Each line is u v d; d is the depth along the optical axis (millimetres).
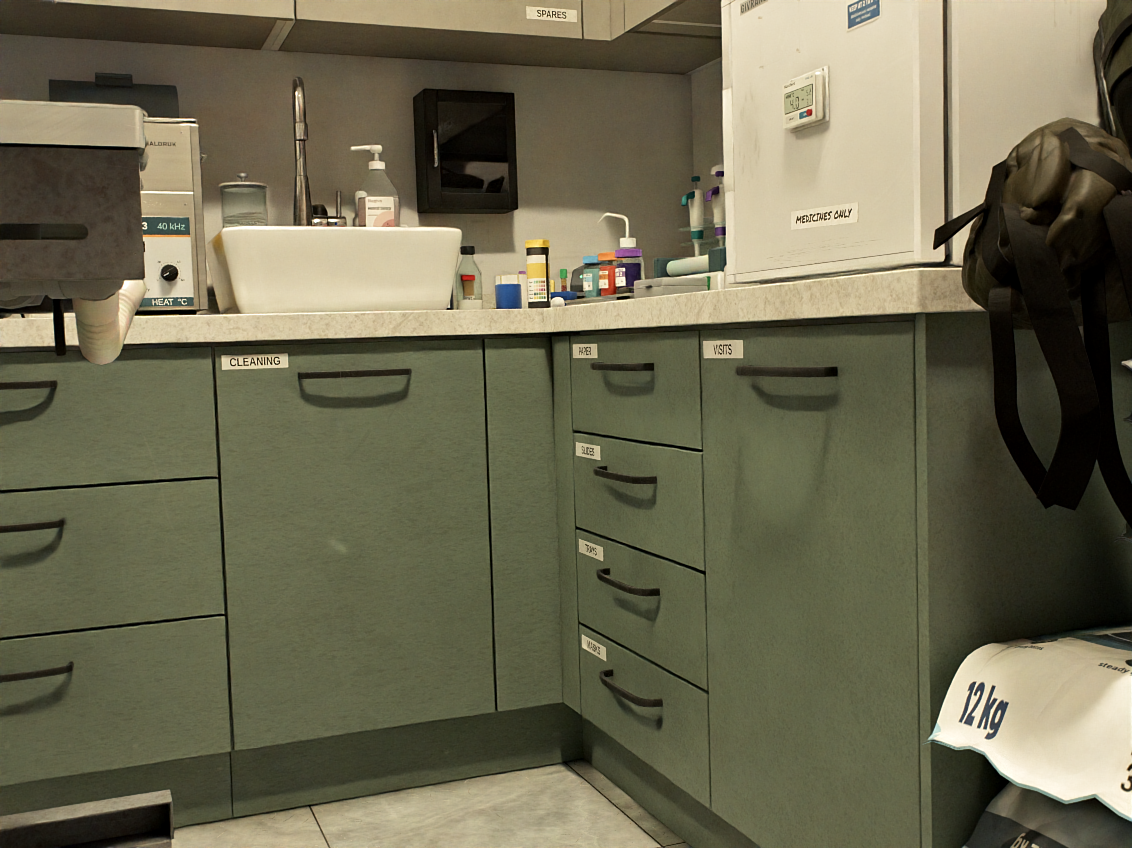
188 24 2374
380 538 2141
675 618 1815
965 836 1288
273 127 2610
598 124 2886
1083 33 1423
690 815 1943
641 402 1887
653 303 1782
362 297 2133
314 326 2060
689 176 2981
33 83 2435
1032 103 1402
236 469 2044
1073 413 1026
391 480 2143
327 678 2119
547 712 2341
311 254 2083
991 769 1297
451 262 2185
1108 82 1295
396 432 2142
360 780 2212
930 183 1356
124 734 2001
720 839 1851
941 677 1266
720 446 1655
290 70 2617
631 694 1902
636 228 2936
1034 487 1062
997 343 1058
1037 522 1302
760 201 1660
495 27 2412
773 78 1613
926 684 1266
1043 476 1055
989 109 1380
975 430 1266
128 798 1362
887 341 1296
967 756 1284
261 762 2145
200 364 2014
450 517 2187
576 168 2871
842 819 1426
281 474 2072
